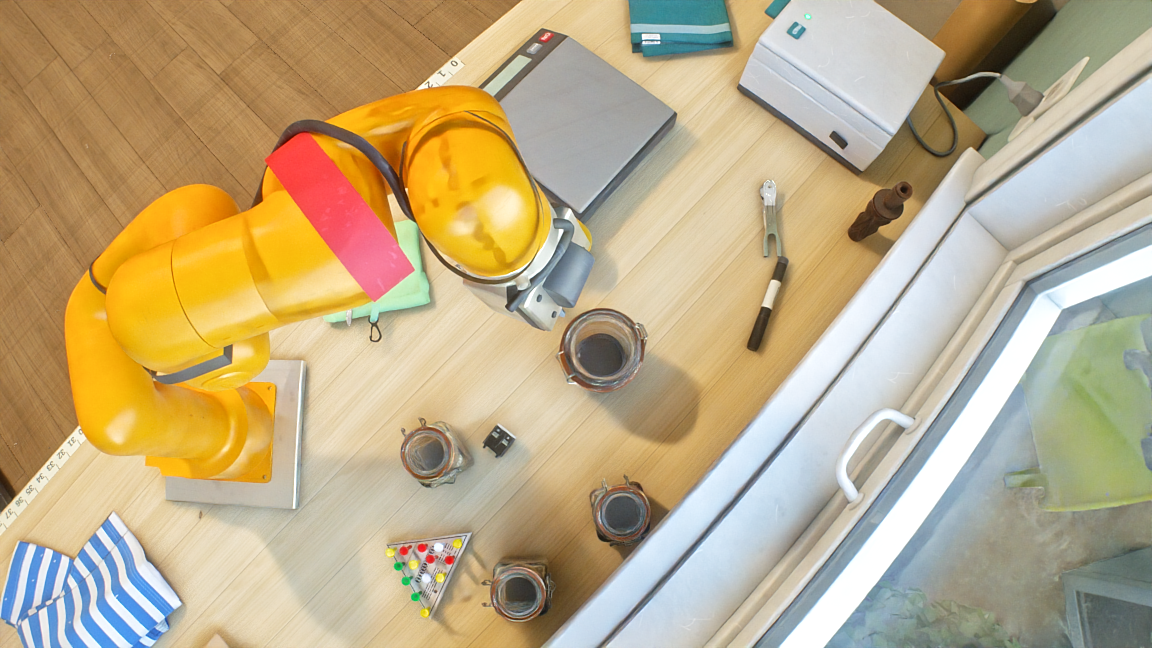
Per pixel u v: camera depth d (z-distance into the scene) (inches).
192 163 73.98
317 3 79.25
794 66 32.28
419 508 31.91
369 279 15.62
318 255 15.00
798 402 26.41
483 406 33.09
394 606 30.79
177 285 14.71
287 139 16.66
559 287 19.63
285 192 15.42
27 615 29.17
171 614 30.40
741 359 33.68
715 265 34.82
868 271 34.81
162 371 16.59
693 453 32.59
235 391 29.60
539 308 19.96
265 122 75.15
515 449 32.61
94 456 32.22
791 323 34.12
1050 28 45.25
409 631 30.51
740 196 35.74
